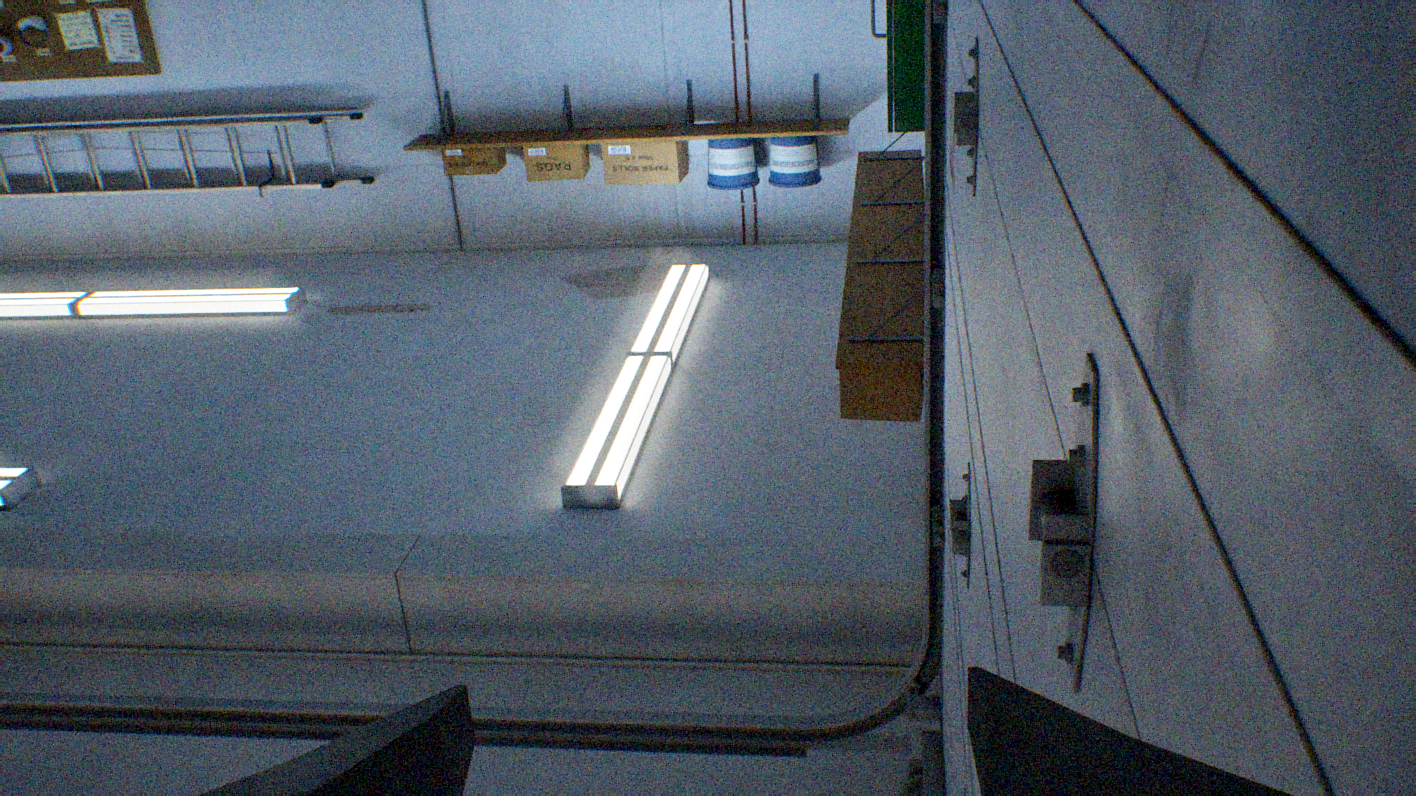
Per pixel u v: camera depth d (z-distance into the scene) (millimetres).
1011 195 1004
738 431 5114
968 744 1723
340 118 7277
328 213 7642
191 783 3387
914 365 3839
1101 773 133
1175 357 416
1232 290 345
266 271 7509
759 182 7009
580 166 7001
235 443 5334
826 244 7257
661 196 7323
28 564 3912
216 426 5507
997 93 1140
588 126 7212
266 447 5277
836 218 7240
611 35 6985
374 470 5015
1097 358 577
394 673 3776
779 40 6877
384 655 3827
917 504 4481
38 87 7557
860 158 6131
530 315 6514
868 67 6873
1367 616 247
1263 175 316
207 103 7458
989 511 1253
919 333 4042
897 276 4549
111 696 3301
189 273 7577
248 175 7610
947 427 2414
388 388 5764
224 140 7539
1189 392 396
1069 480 638
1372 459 244
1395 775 233
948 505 2414
